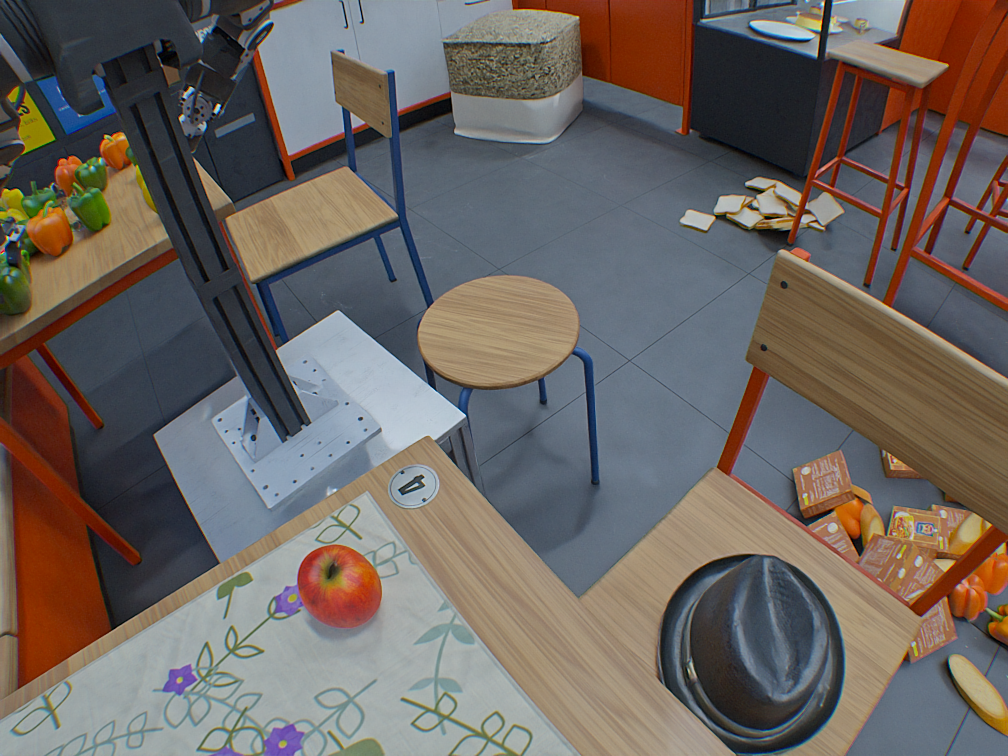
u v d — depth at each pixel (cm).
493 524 49.8
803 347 62.3
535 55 235.0
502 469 142.4
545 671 40.4
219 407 99.4
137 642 42.4
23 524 94.6
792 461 135.3
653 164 244.6
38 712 37.9
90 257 93.4
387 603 45.1
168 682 39.9
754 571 60.4
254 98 235.2
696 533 76.8
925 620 94.9
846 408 60.7
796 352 63.4
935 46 262.6
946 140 120.4
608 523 129.6
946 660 94.4
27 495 102.5
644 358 164.1
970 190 224.7
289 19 218.9
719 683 55.8
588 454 143.3
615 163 247.1
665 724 36.5
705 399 151.8
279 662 41.6
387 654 42.0
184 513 138.9
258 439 86.9
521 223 217.8
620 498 133.8
